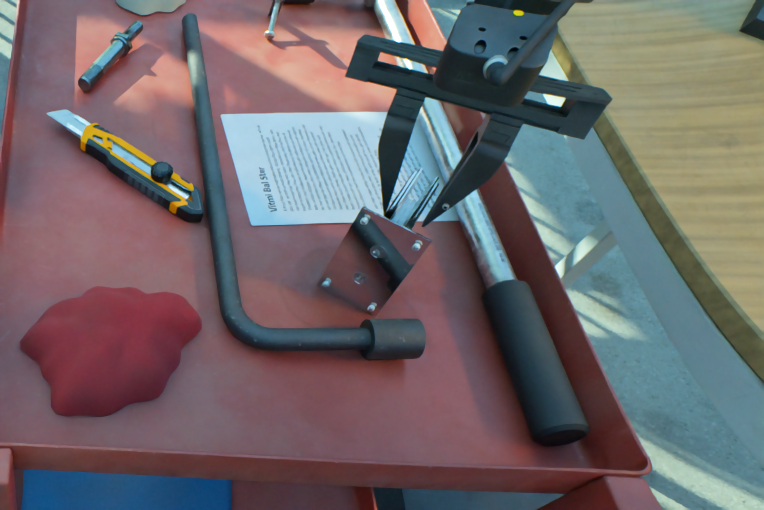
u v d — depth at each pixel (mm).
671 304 522
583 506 421
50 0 752
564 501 437
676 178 554
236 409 472
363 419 470
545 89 386
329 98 666
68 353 467
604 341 1552
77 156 613
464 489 437
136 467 429
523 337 473
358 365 494
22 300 521
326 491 816
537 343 467
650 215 546
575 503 427
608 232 1129
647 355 1532
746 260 504
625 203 572
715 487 1360
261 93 668
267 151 620
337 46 716
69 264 543
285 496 811
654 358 1528
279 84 677
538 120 405
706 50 646
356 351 501
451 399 480
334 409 474
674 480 1364
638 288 1642
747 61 633
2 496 414
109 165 597
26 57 693
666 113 600
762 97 605
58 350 471
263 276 539
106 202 582
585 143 624
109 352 459
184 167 608
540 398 449
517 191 541
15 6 2260
